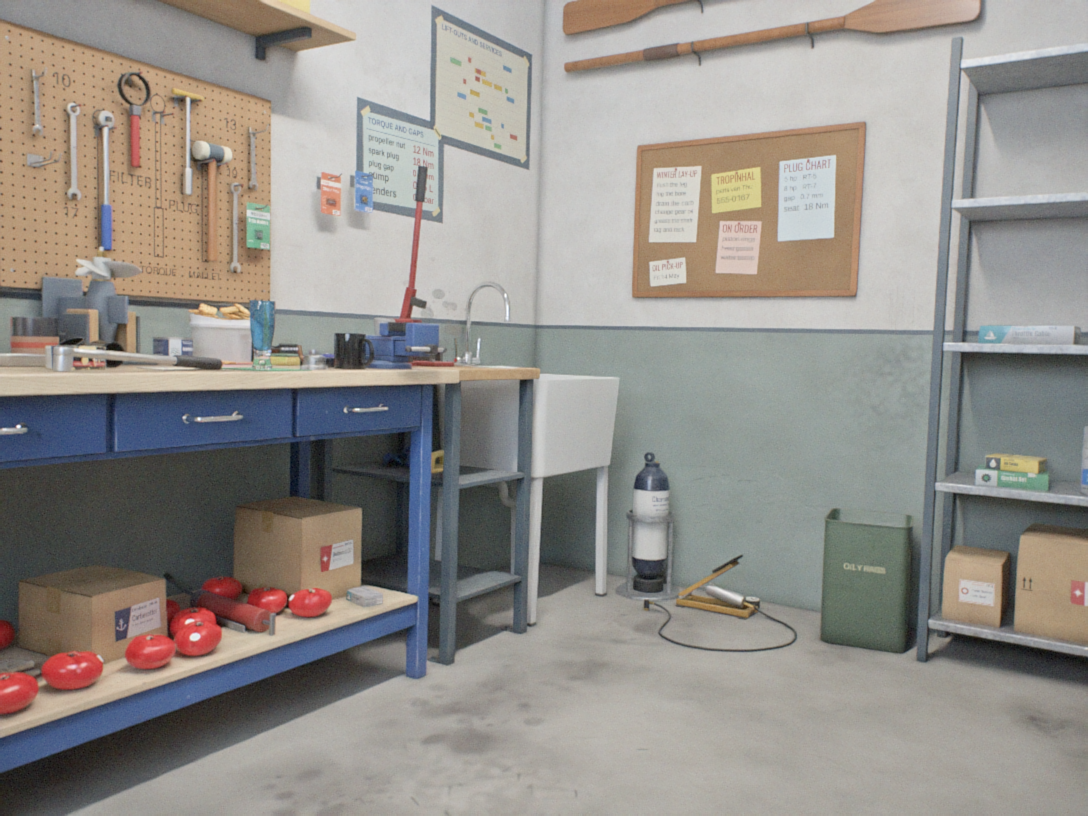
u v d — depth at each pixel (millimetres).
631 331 3980
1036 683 2891
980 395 3261
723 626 3362
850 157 3453
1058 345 2803
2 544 2340
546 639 3153
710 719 2519
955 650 3181
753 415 3703
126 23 2532
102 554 2559
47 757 2205
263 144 2895
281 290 3013
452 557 2857
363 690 2654
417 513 2721
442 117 3619
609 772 2190
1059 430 3138
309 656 2402
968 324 3273
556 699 2625
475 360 3750
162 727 2380
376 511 3439
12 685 1814
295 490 2992
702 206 3770
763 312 3665
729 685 2776
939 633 3322
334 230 3188
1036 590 2901
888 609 3124
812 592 3604
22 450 1759
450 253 3706
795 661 3010
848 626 3176
